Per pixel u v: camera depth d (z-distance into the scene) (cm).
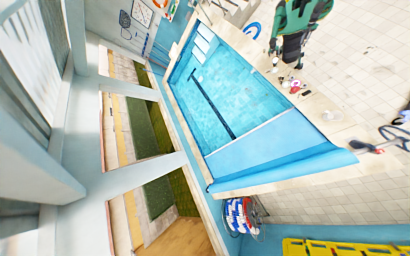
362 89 128.5
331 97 149.6
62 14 142.6
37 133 83.6
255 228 170.4
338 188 147.7
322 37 151.1
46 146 95.8
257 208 234.3
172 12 309.5
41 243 68.0
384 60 114.1
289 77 124.3
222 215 204.3
